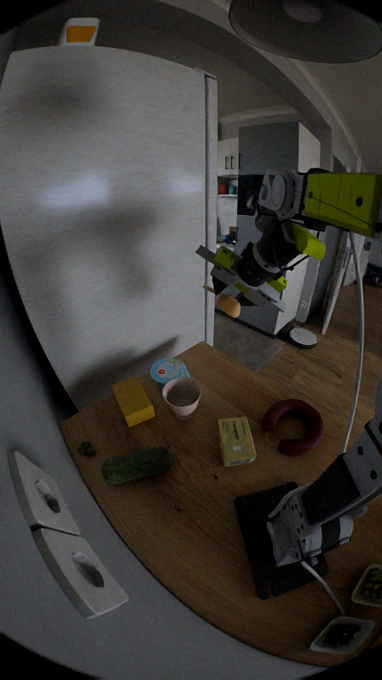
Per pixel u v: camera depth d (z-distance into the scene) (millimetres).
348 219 103
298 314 2364
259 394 531
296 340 2119
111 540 206
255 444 414
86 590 57
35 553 62
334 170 1508
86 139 298
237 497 313
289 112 1318
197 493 330
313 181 130
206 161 546
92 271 470
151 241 552
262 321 2201
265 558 202
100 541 173
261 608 132
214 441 425
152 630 53
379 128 995
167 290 671
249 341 2249
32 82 120
